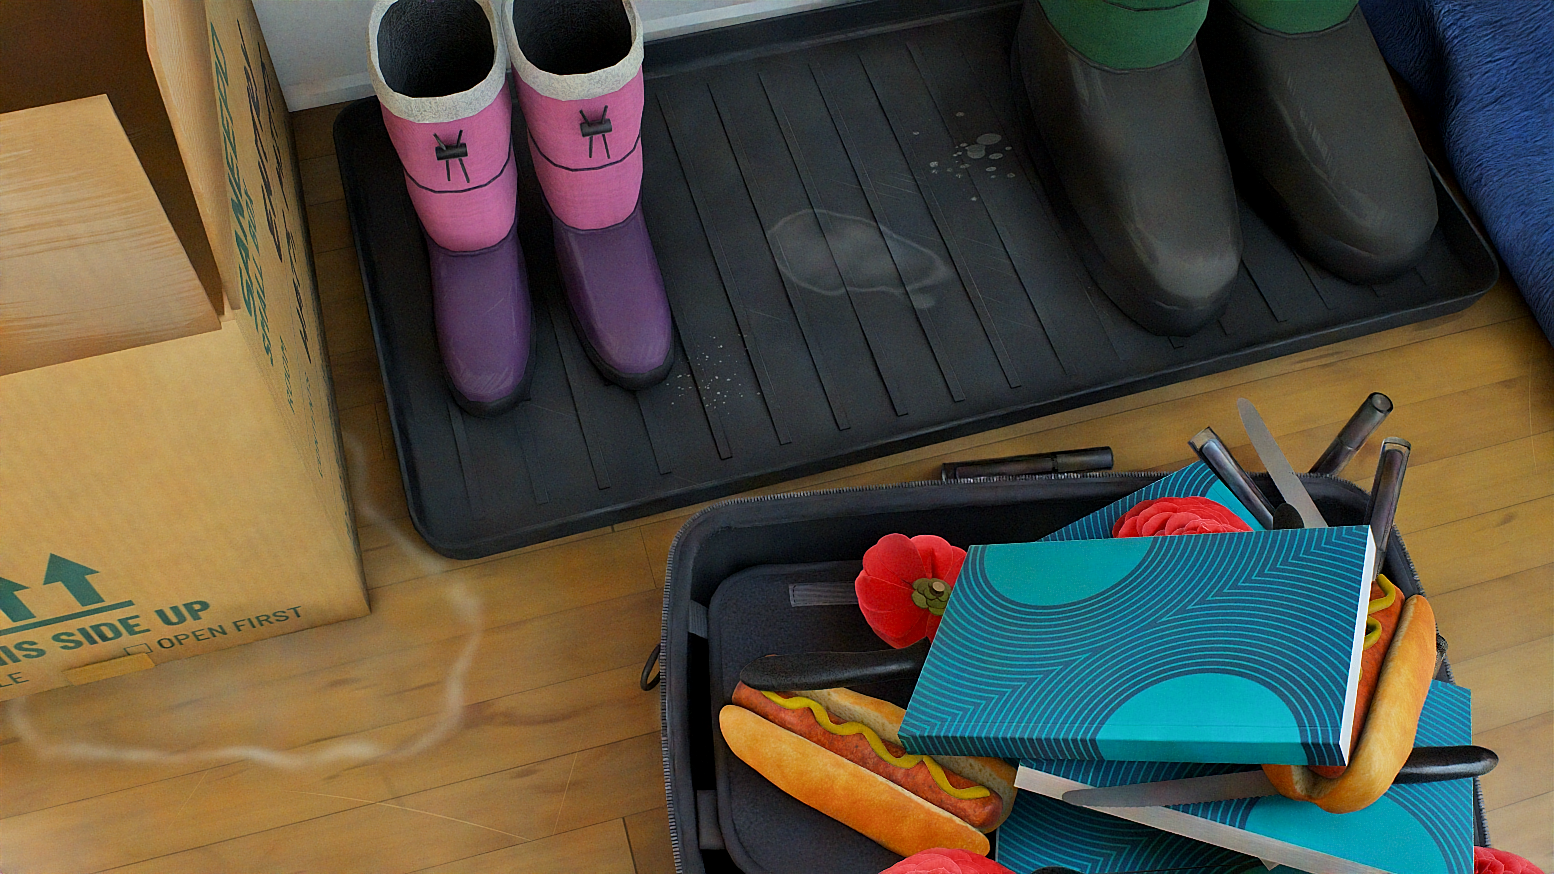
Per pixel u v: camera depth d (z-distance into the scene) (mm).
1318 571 684
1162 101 1010
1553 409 1019
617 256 981
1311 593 676
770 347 1019
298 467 761
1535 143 1048
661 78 1145
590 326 979
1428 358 1038
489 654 902
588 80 861
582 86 861
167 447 715
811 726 747
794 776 739
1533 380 1031
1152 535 797
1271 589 688
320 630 907
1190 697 660
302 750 867
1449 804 684
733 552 887
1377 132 1026
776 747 743
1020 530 902
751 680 747
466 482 956
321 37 1081
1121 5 966
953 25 1185
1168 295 993
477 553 920
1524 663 920
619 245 983
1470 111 1064
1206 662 671
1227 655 669
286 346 797
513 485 958
